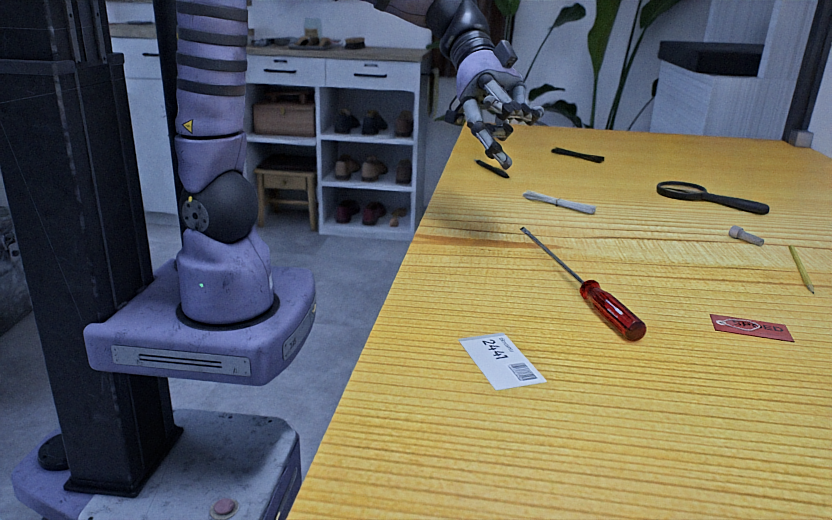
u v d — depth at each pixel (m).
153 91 2.734
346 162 2.870
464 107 0.802
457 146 1.417
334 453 0.458
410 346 0.601
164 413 1.179
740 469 0.455
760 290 0.744
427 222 0.933
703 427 0.499
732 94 1.870
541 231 0.912
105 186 0.936
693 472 0.451
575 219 0.967
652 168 1.281
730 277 0.777
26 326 2.099
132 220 1.018
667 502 0.423
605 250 0.849
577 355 0.595
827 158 1.416
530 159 1.322
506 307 0.683
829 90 1.454
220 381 0.940
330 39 2.927
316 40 2.757
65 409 1.029
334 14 2.921
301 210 3.304
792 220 0.994
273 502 1.102
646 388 0.547
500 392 0.535
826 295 0.737
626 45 2.792
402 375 0.555
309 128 2.854
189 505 1.064
